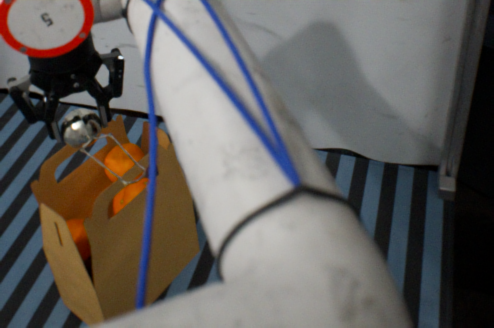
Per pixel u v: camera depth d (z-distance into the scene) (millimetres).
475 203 1937
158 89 421
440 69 995
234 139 342
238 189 318
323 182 321
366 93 1066
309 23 1014
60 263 840
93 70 734
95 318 859
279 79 1106
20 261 999
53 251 836
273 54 1082
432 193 1061
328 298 250
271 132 328
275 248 282
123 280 845
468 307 1658
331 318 242
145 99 1257
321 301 248
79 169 871
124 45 1194
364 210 1041
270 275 265
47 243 837
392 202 1051
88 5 528
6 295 950
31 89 1358
